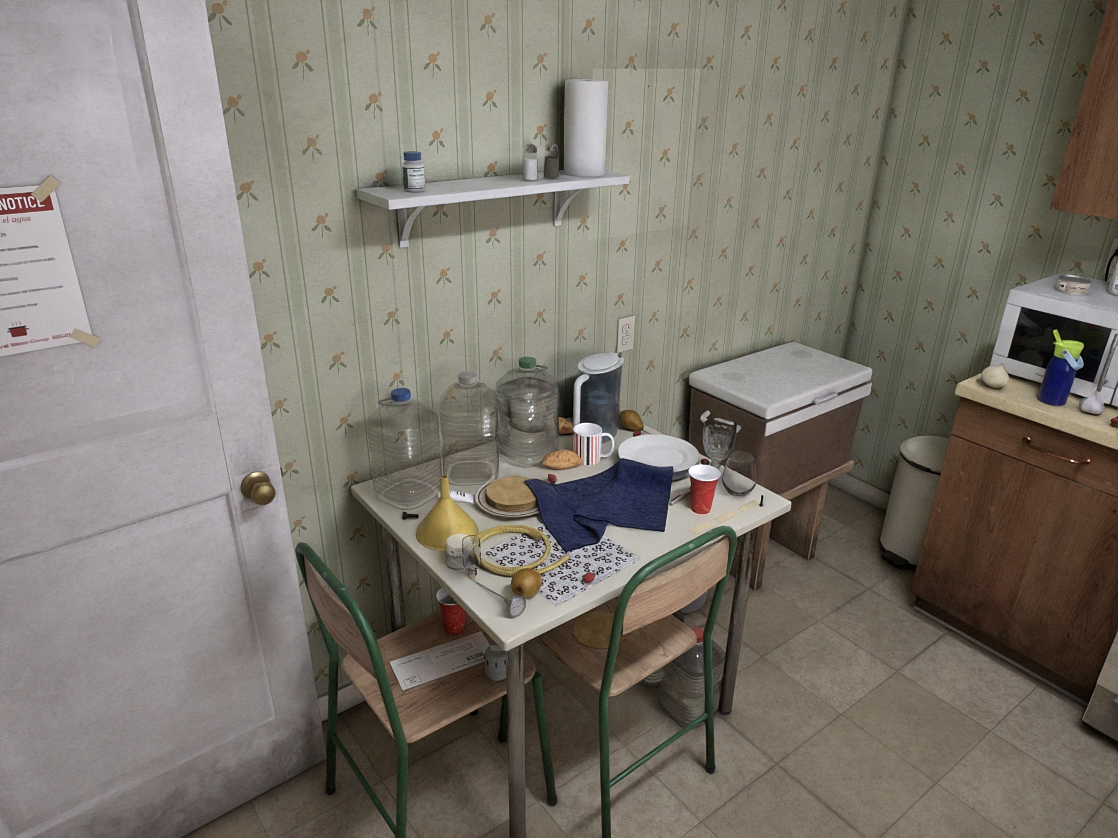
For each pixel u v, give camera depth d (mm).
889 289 3151
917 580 2709
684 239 2532
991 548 2463
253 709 1960
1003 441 2348
